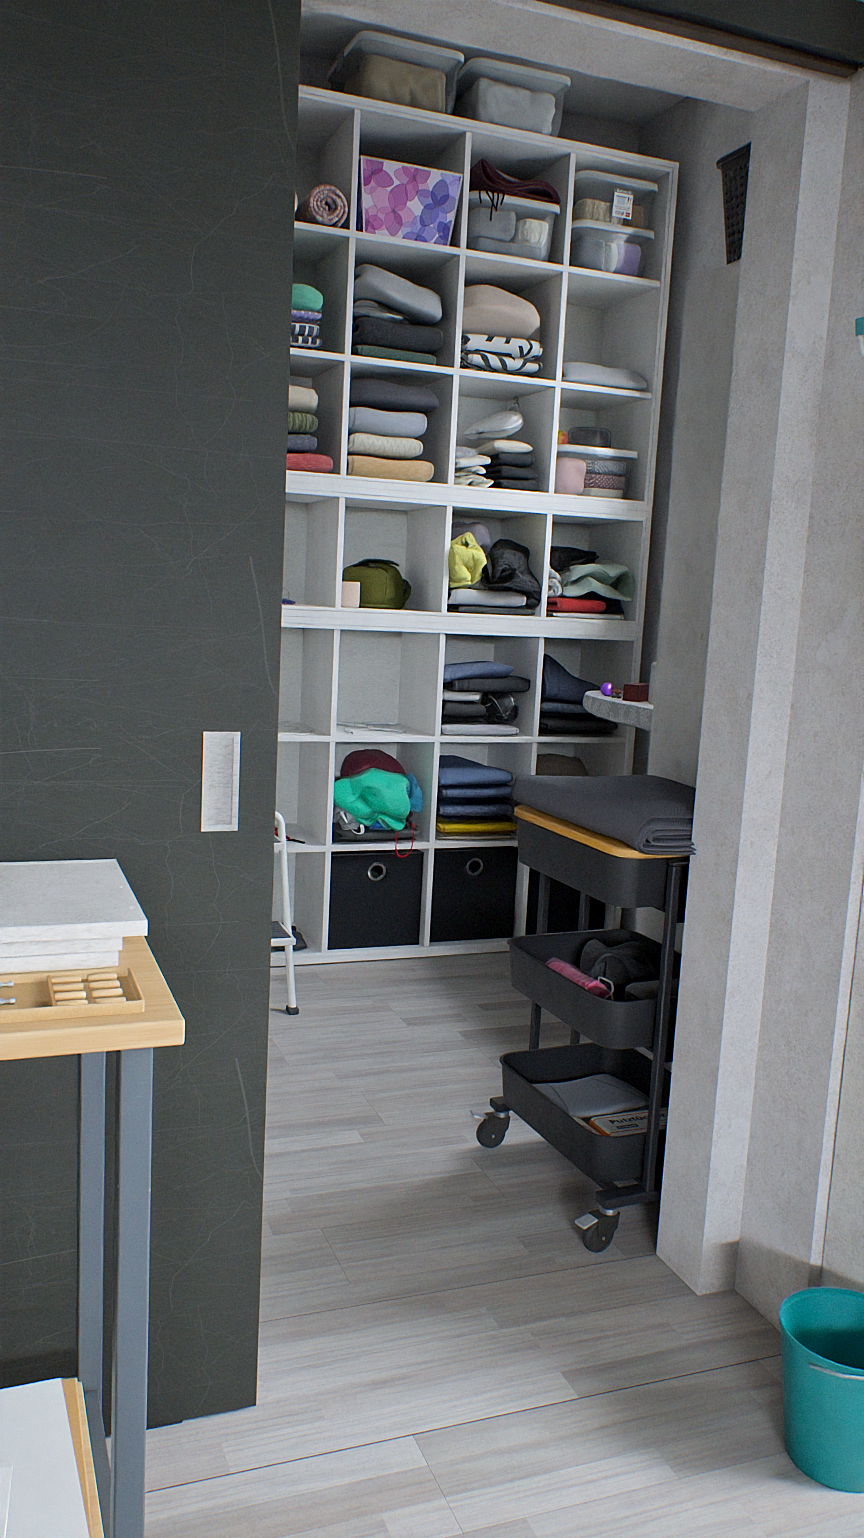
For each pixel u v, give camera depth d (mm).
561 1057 2668
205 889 1609
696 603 2497
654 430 3970
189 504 1522
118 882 1369
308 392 3586
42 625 1482
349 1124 2717
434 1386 1837
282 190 1502
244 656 1578
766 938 2045
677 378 3985
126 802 1553
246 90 1468
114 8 1402
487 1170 2534
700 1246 2108
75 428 1460
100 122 1416
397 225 3586
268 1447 1688
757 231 1938
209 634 1557
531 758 4011
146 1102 1108
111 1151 1620
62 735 1512
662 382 4071
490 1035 3312
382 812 3862
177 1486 1607
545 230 3774
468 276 3897
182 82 1441
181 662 1550
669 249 3886
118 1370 1140
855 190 1834
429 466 3742
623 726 4136
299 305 3512
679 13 1638
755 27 1673
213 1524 1546
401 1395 1812
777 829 2017
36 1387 1504
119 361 1466
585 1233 2222
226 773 1607
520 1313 2035
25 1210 1591
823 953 1914
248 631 1575
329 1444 1701
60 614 1488
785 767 2000
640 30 1708
